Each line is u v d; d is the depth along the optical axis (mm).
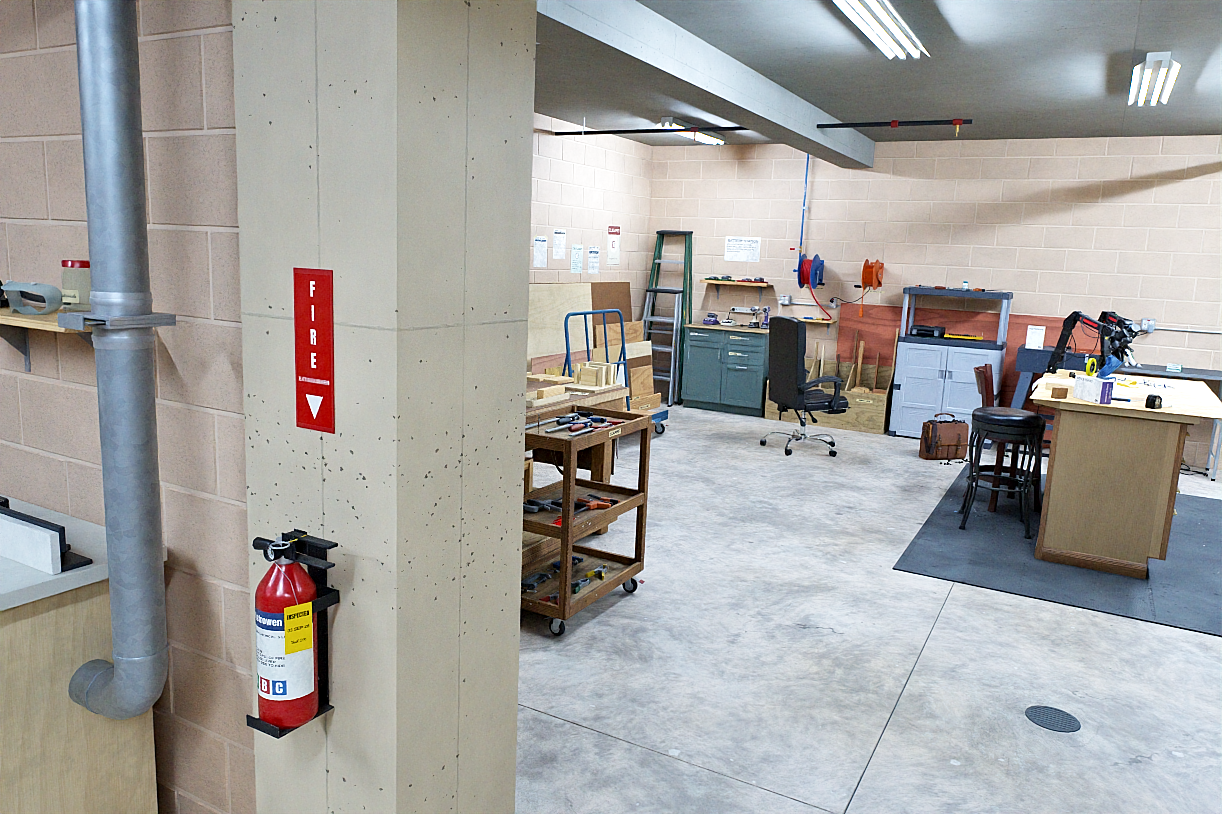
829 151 7483
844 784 2751
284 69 1551
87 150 1623
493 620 1876
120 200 1644
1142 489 4666
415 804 1716
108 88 1603
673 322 9447
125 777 2061
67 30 2042
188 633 2126
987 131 7613
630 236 9525
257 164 1616
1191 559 5079
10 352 2349
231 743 2107
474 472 1751
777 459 7185
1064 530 4878
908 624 4000
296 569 1600
